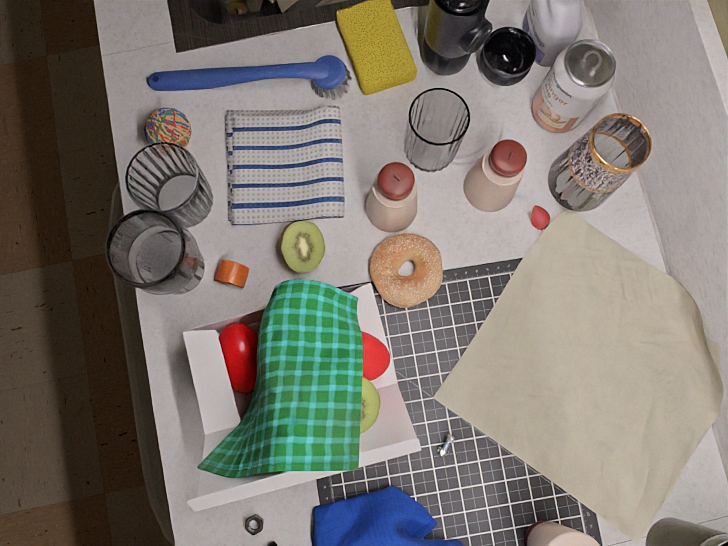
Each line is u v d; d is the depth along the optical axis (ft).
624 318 2.376
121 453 5.162
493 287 2.389
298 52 2.568
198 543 2.231
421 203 2.456
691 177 2.134
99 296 5.393
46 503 5.089
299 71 2.416
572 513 2.245
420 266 2.327
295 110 2.517
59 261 5.446
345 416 1.757
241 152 2.463
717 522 2.249
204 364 2.084
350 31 2.482
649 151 1.988
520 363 2.335
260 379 1.921
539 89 2.378
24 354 5.302
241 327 2.178
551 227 2.397
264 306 2.383
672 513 2.254
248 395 2.309
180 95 2.533
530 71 2.557
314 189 2.419
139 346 2.741
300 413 1.756
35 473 5.130
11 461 5.146
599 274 2.405
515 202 2.458
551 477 2.263
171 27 2.586
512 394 2.315
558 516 2.243
